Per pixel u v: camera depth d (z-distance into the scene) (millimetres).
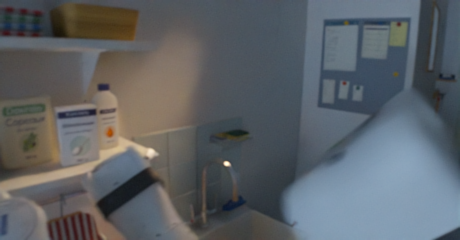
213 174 1368
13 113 622
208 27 1202
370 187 101
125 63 954
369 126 118
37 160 682
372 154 102
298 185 131
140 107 1028
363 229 105
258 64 1497
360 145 109
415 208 93
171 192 1192
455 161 107
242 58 1396
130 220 378
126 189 389
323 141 1839
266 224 1403
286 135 1831
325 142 1830
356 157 107
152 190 400
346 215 109
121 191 386
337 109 1738
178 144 1179
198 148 1267
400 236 97
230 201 1415
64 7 604
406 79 1444
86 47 619
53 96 795
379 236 102
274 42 1570
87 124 712
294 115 1865
